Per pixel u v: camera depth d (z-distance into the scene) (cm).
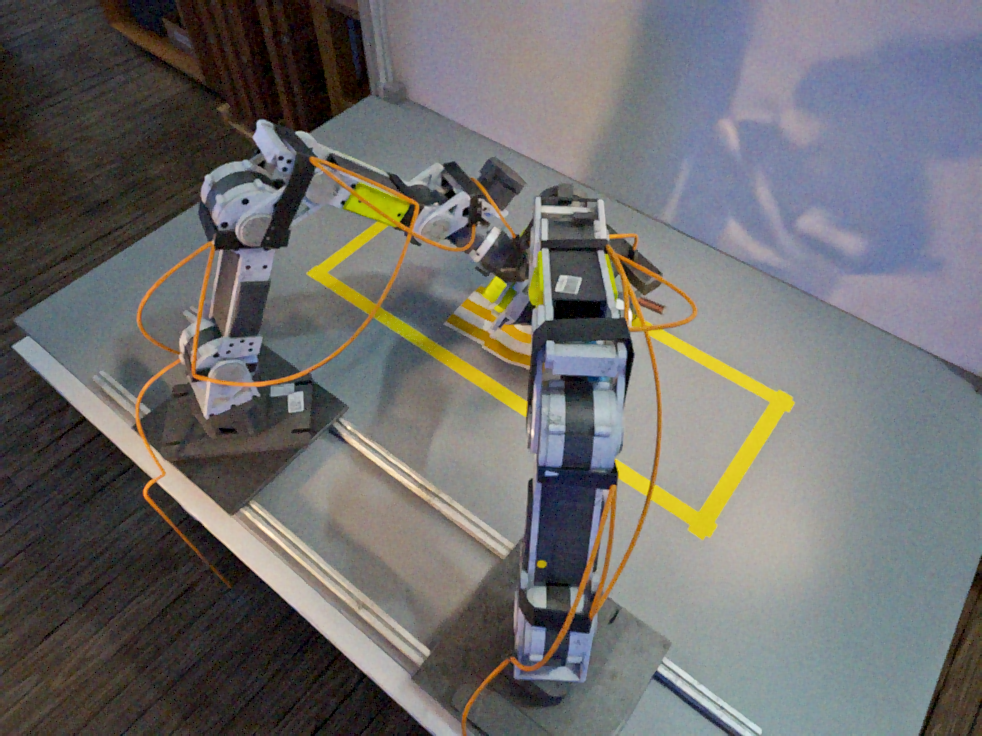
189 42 291.4
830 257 113.3
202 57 280.3
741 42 99.5
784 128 103.9
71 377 107.7
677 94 111.5
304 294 118.7
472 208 89.0
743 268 124.3
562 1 113.6
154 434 98.4
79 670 158.7
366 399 105.8
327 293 118.9
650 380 108.9
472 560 90.8
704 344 113.5
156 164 270.0
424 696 81.1
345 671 159.6
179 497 95.8
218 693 156.3
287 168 71.0
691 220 126.5
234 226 72.6
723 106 107.8
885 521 95.1
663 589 88.9
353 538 92.3
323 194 74.6
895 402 107.2
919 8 83.4
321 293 118.9
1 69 308.6
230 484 93.9
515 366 110.1
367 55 147.6
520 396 106.6
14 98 295.3
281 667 159.9
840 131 98.9
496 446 101.2
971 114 87.2
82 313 115.2
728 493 97.2
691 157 117.6
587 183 136.9
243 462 96.0
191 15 267.4
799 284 120.7
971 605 171.3
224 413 92.0
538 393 57.1
